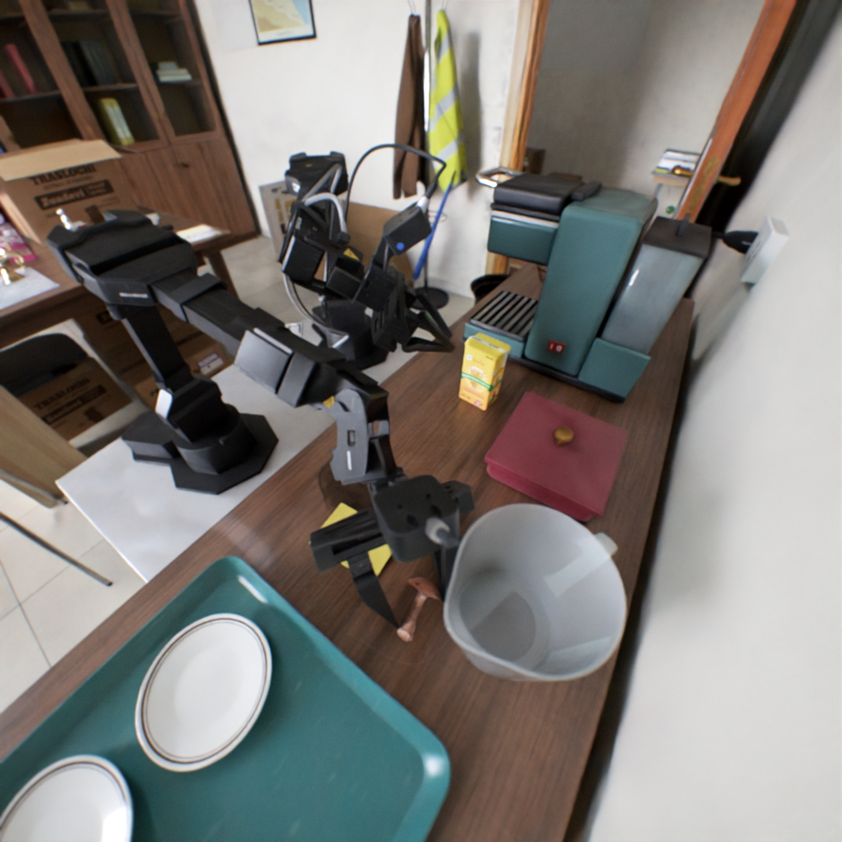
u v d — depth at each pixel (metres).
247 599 0.329
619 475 0.441
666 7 2.143
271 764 0.246
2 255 0.922
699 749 0.185
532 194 0.433
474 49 1.525
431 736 0.248
